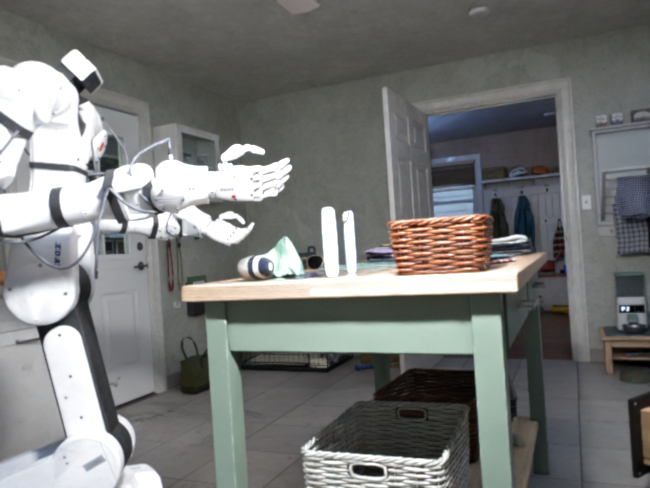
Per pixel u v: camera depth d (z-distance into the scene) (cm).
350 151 504.5
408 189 413.8
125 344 393.1
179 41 386.3
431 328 122.3
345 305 130.2
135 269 406.4
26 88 113.1
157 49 398.3
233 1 331.0
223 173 118.7
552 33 417.1
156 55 409.8
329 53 428.9
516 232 782.2
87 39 372.8
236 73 461.7
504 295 121.2
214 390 143.9
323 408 350.2
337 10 352.7
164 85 448.6
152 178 116.5
